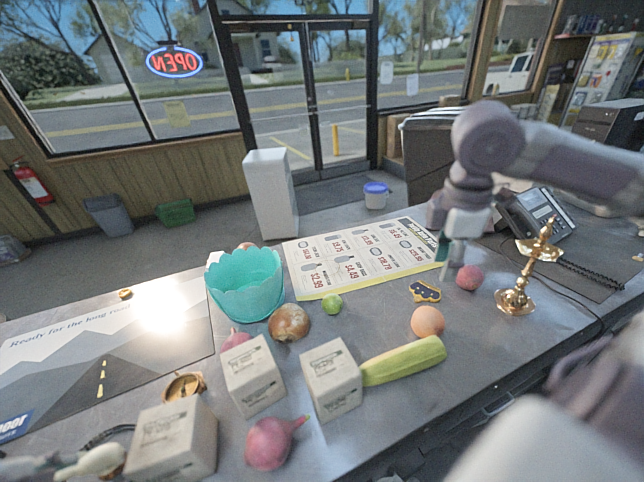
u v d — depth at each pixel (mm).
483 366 536
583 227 928
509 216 817
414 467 800
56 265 2786
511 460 108
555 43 4837
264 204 2623
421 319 559
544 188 919
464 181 327
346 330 632
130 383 553
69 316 733
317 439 449
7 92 2507
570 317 621
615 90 4502
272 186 2524
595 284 699
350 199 3683
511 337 587
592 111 1246
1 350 647
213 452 427
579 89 4742
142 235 3216
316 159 4158
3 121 2555
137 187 3286
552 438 113
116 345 637
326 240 964
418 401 489
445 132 1844
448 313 655
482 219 353
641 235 849
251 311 644
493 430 128
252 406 470
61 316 735
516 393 956
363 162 4535
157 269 2607
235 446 448
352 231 1008
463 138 291
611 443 145
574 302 658
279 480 407
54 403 528
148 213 3485
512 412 128
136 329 674
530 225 789
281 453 393
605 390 170
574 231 911
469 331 608
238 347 489
